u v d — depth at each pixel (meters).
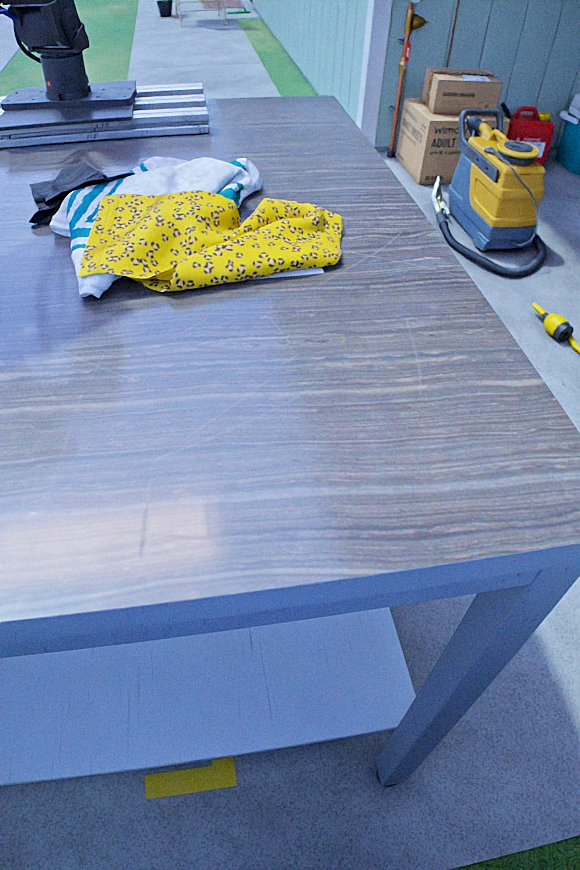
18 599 0.323
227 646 0.904
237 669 0.879
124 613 0.328
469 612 0.532
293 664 0.887
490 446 0.413
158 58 4.273
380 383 0.457
